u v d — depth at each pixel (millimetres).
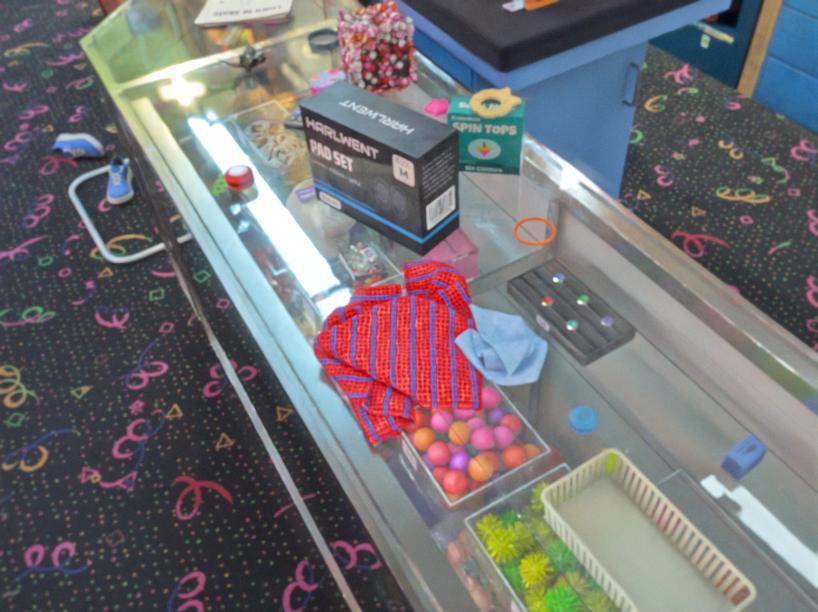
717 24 3253
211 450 2087
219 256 1214
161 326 2433
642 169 2866
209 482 2016
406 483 1793
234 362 2091
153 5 1980
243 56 1621
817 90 2876
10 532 1950
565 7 1558
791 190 2726
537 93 1809
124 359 2342
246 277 1177
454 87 1539
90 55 1711
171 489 2008
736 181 2781
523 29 1502
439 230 1173
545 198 1408
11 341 2425
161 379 2277
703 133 3006
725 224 2619
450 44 1688
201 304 2061
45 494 2022
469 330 1028
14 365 2352
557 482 980
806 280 2410
